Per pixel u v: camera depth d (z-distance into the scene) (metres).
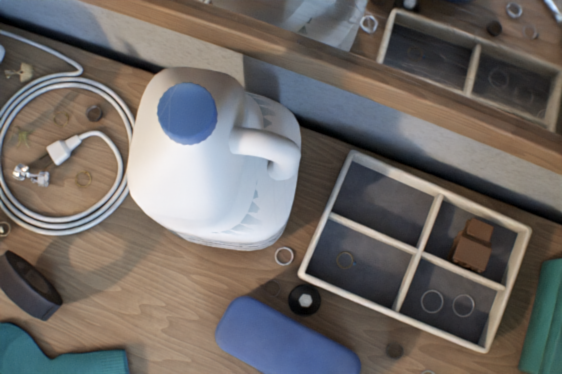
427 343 0.686
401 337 0.687
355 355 0.638
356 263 0.697
